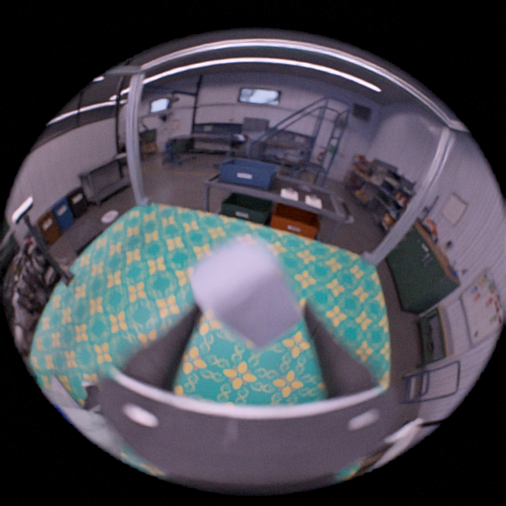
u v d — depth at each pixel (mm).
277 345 330
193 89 3015
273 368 290
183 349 64
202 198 2484
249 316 79
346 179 4979
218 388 241
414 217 358
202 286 72
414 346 1126
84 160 1343
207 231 556
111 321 276
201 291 70
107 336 247
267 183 966
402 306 1507
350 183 4318
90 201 2081
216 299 69
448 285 912
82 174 1358
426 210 1658
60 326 187
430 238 1337
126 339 262
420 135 1183
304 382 269
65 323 204
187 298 375
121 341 253
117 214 1881
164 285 385
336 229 963
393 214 2307
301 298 428
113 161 1785
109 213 1831
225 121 4431
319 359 69
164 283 389
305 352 323
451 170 773
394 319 1406
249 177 954
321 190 1241
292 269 496
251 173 929
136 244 461
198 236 532
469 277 671
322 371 61
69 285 284
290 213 1381
